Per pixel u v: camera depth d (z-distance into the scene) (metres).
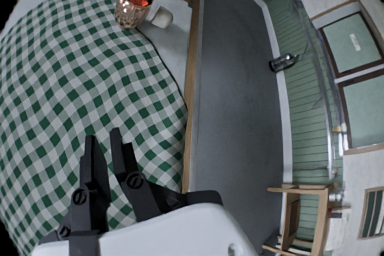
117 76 0.355
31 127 0.216
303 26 1.679
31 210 0.179
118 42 0.365
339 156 1.450
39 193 0.205
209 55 1.596
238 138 1.634
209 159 1.383
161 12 0.389
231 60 1.793
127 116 0.358
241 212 1.507
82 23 0.306
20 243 0.107
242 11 2.256
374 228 0.727
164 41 0.449
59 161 0.251
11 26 0.135
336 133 1.529
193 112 1.364
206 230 0.050
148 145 0.374
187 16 0.522
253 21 2.399
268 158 1.907
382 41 0.826
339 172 1.411
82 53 0.306
